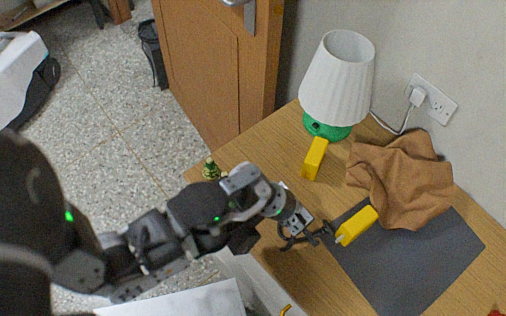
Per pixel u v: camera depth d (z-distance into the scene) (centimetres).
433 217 60.7
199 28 102.1
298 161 73.5
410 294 56.6
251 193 45.5
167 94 187.5
